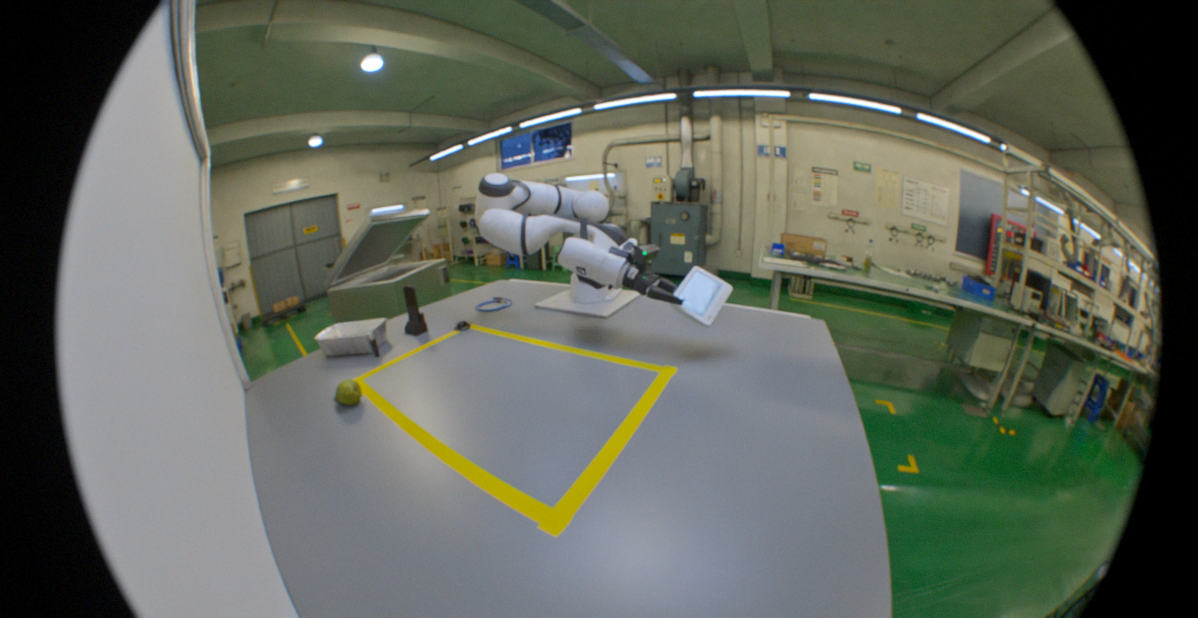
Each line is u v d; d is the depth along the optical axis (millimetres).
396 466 395
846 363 2147
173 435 80
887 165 3001
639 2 2067
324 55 1601
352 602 179
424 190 7147
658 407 556
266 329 3376
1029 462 590
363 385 610
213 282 403
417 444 449
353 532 267
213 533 79
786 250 2364
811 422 474
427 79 3238
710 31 2529
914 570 570
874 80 2483
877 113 2760
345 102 2942
